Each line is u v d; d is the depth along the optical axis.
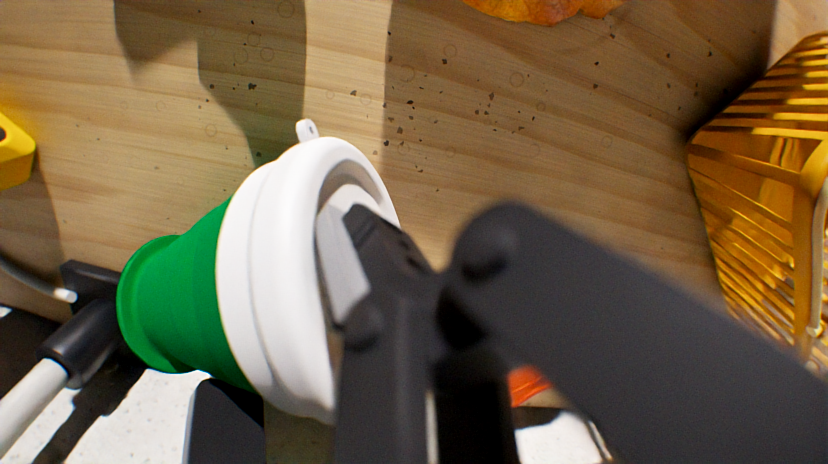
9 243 0.138
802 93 0.123
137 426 0.134
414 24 0.115
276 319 0.061
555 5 0.097
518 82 0.124
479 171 0.138
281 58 0.117
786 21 0.112
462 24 0.115
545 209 0.147
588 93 0.127
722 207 0.117
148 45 0.110
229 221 0.073
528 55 0.120
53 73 0.108
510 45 0.119
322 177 0.079
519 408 0.208
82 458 0.109
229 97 0.121
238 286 0.066
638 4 0.112
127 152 0.126
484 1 0.098
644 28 0.116
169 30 0.108
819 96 0.120
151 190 0.133
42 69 0.107
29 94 0.110
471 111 0.128
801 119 0.079
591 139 0.135
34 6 0.096
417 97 0.125
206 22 0.109
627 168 0.140
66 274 0.137
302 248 0.065
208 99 0.120
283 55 0.116
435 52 0.119
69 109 0.115
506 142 0.134
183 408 0.152
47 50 0.104
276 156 0.131
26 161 0.112
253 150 0.130
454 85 0.124
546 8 0.098
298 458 0.147
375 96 0.124
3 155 0.098
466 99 0.126
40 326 0.159
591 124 0.132
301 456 0.148
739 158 0.095
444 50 0.119
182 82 0.117
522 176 0.140
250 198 0.075
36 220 0.134
